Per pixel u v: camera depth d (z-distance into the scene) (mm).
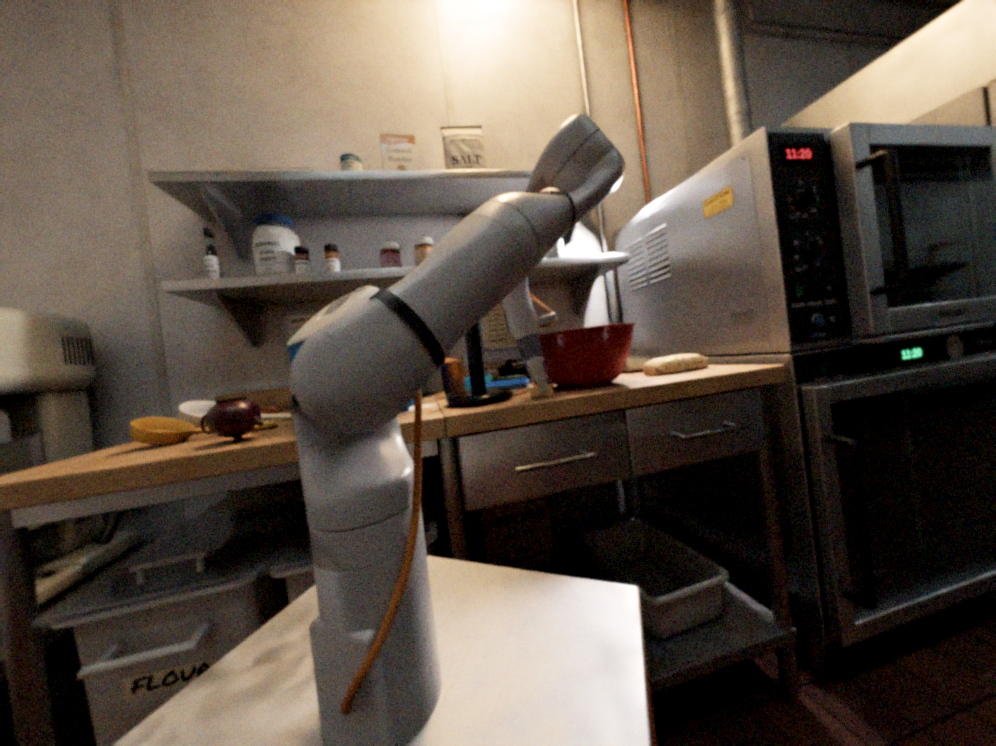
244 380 1270
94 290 1182
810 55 1859
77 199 1177
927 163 1028
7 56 1145
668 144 1664
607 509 1561
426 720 261
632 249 1419
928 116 1204
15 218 1141
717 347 1075
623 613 343
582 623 337
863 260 856
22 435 966
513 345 1476
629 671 282
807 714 829
